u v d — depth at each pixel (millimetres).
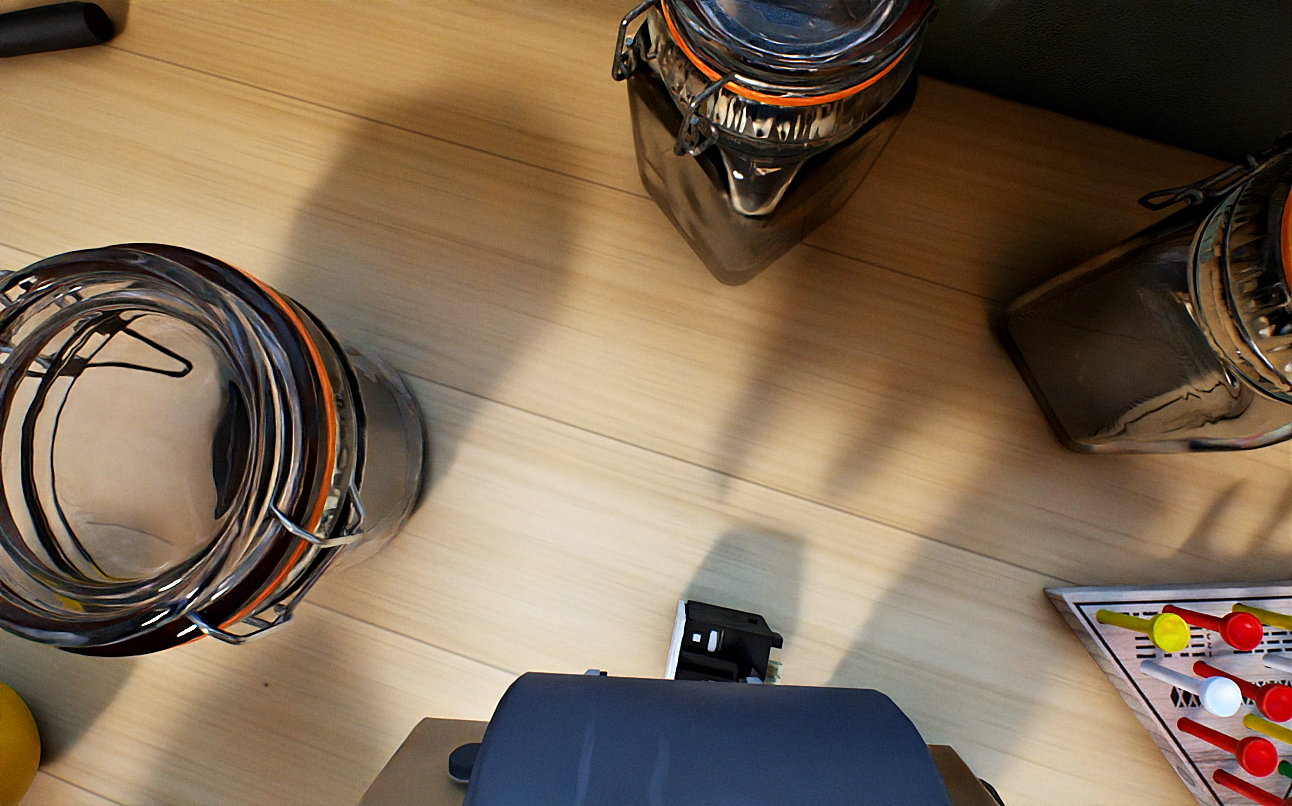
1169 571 221
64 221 247
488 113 245
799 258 236
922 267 234
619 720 59
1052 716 218
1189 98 217
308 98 248
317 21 251
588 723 58
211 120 249
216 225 245
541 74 246
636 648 225
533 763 54
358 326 239
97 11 246
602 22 247
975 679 220
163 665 229
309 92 249
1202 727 197
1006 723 218
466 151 244
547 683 66
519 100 245
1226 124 222
